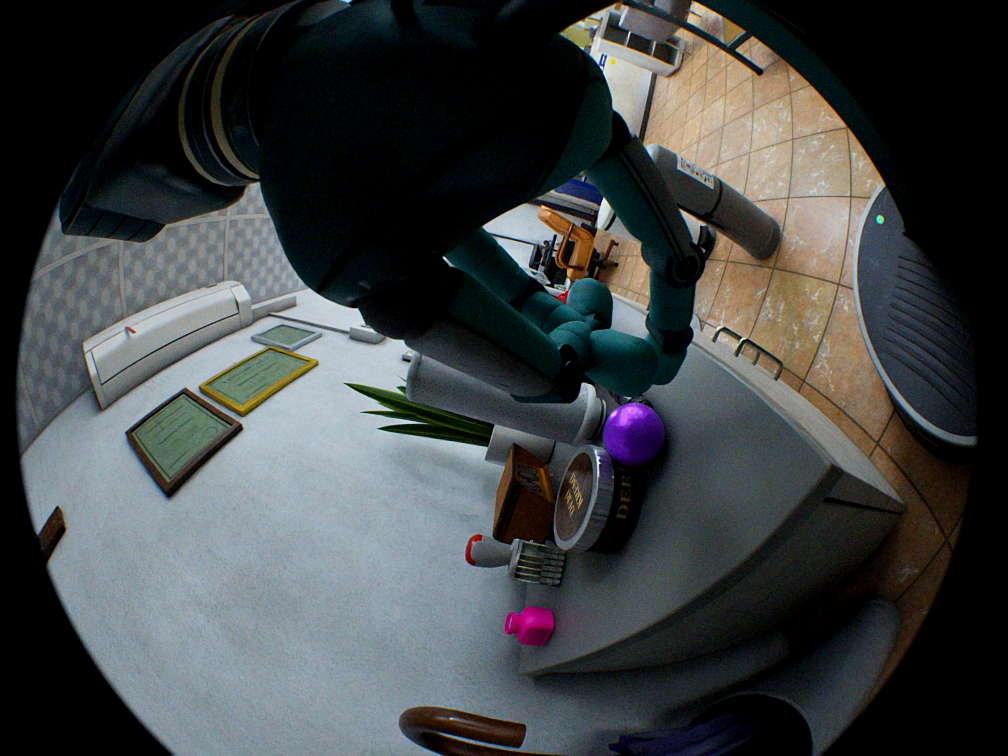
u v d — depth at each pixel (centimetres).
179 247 50.9
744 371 18.1
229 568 23.0
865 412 25.0
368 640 24.4
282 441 48.1
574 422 27.3
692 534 11.0
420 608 30.7
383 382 78.4
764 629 20.4
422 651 25.3
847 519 6.8
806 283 46.6
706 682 20.3
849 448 12.6
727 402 11.3
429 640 26.9
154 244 36.8
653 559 13.2
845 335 32.5
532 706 20.5
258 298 114.5
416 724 9.6
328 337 96.0
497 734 9.1
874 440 20.9
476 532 44.7
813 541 7.7
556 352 7.5
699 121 93.8
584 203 403.9
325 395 65.7
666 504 14.2
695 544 10.5
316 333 93.0
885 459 16.3
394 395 48.1
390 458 54.4
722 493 10.0
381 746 11.8
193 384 49.6
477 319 5.3
